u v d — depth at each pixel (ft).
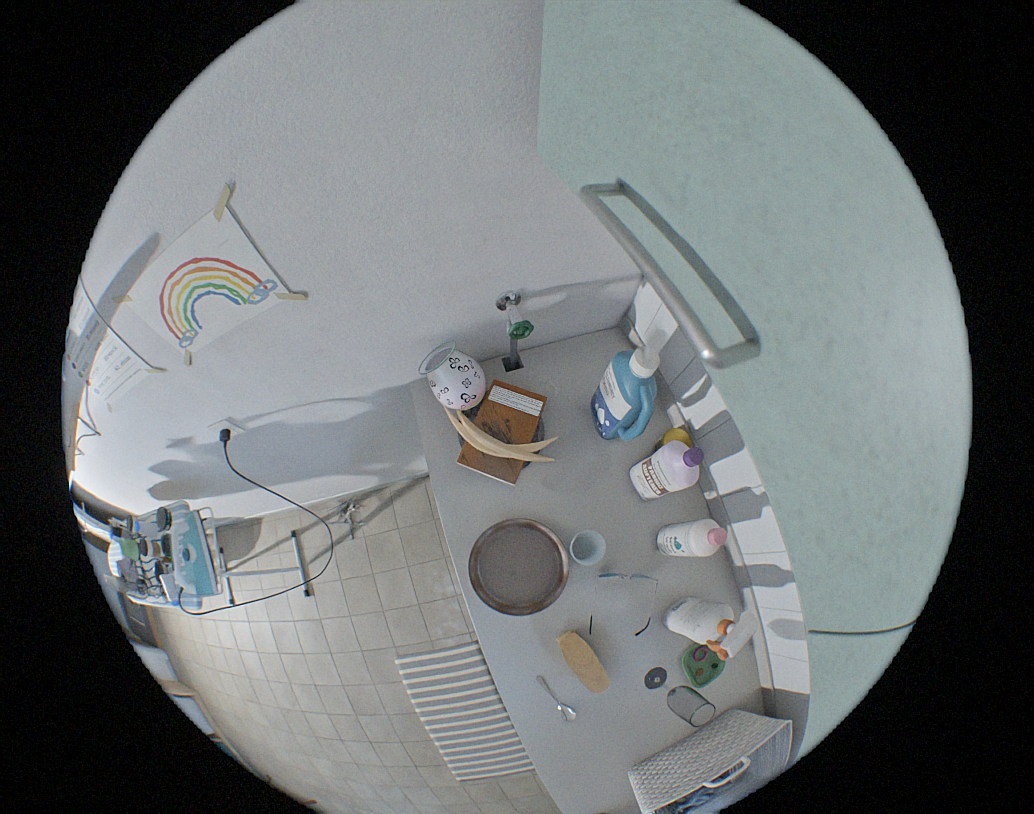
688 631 1.416
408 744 3.030
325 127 0.762
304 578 4.229
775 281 0.374
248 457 2.665
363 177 1.034
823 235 0.256
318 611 4.031
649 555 2.001
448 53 0.663
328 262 1.337
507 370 2.820
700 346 0.456
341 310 1.650
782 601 1.374
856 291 0.236
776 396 0.438
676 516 2.118
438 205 1.304
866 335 0.239
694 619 1.444
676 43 0.264
